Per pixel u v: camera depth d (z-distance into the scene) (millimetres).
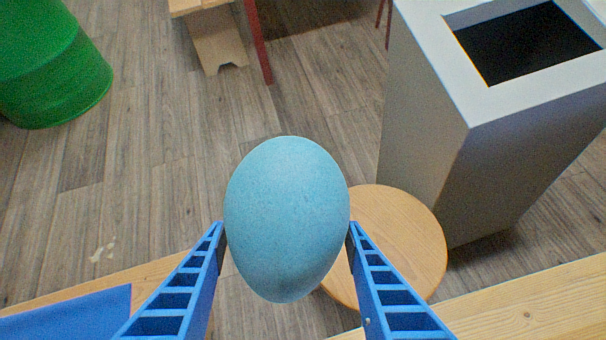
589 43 719
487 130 598
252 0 1408
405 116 810
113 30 2256
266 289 146
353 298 704
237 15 2190
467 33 774
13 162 1673
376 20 1913
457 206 870
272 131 1593
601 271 415
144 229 1374
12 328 754
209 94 1792
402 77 760
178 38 2119
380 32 1919
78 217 1445
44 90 1639
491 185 829
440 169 728
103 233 1386
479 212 963
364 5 2086
